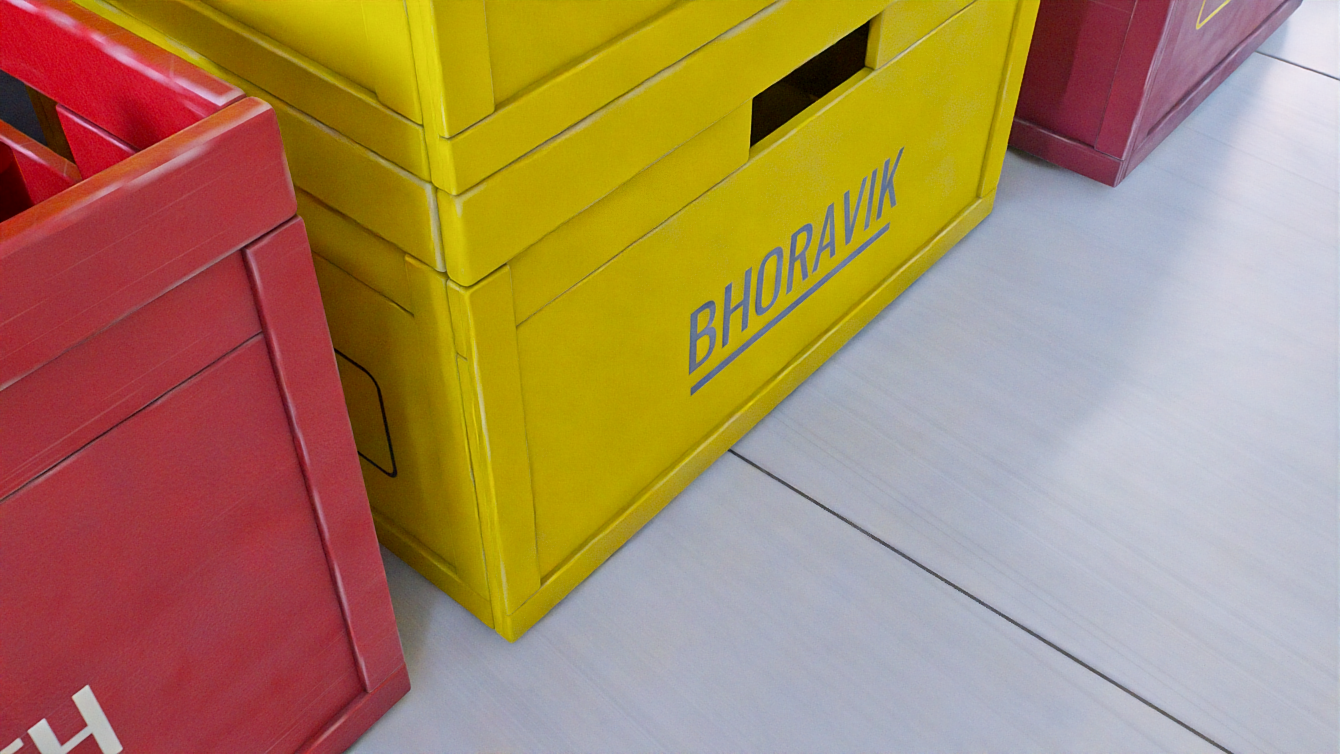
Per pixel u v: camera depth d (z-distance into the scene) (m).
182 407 0.395
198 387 0.396
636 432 0.600
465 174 0.417
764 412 0.697
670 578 0.632
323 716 0.534
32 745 0.407
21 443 0.353
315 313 0.417
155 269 0.358
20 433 0.351
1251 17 0.947
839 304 0.719
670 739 0.569
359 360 0.544
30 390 0.348
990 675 0.594
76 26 0.398
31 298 0.331
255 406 0.420
